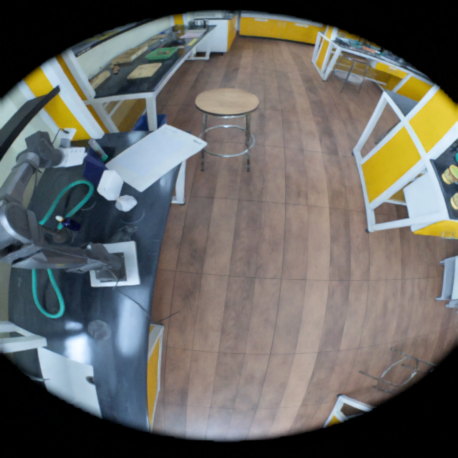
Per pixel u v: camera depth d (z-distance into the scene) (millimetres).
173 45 1243
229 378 1162
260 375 1170
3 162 708
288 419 988
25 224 244
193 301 1357
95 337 549
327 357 1208
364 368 1149
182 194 1384
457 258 1204
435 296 1331
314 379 1142
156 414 999
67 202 704
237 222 1540
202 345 1252
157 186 725
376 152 1386
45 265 301
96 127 755
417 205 1017
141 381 500
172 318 1313
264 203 1592
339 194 1631
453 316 1242
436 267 1423
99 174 742
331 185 1657
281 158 1733
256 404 1068
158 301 1350
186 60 2428
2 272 773
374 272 1422
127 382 495
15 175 281
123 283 599
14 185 264
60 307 559
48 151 412
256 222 1542
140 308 591
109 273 544
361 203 1610
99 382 484
